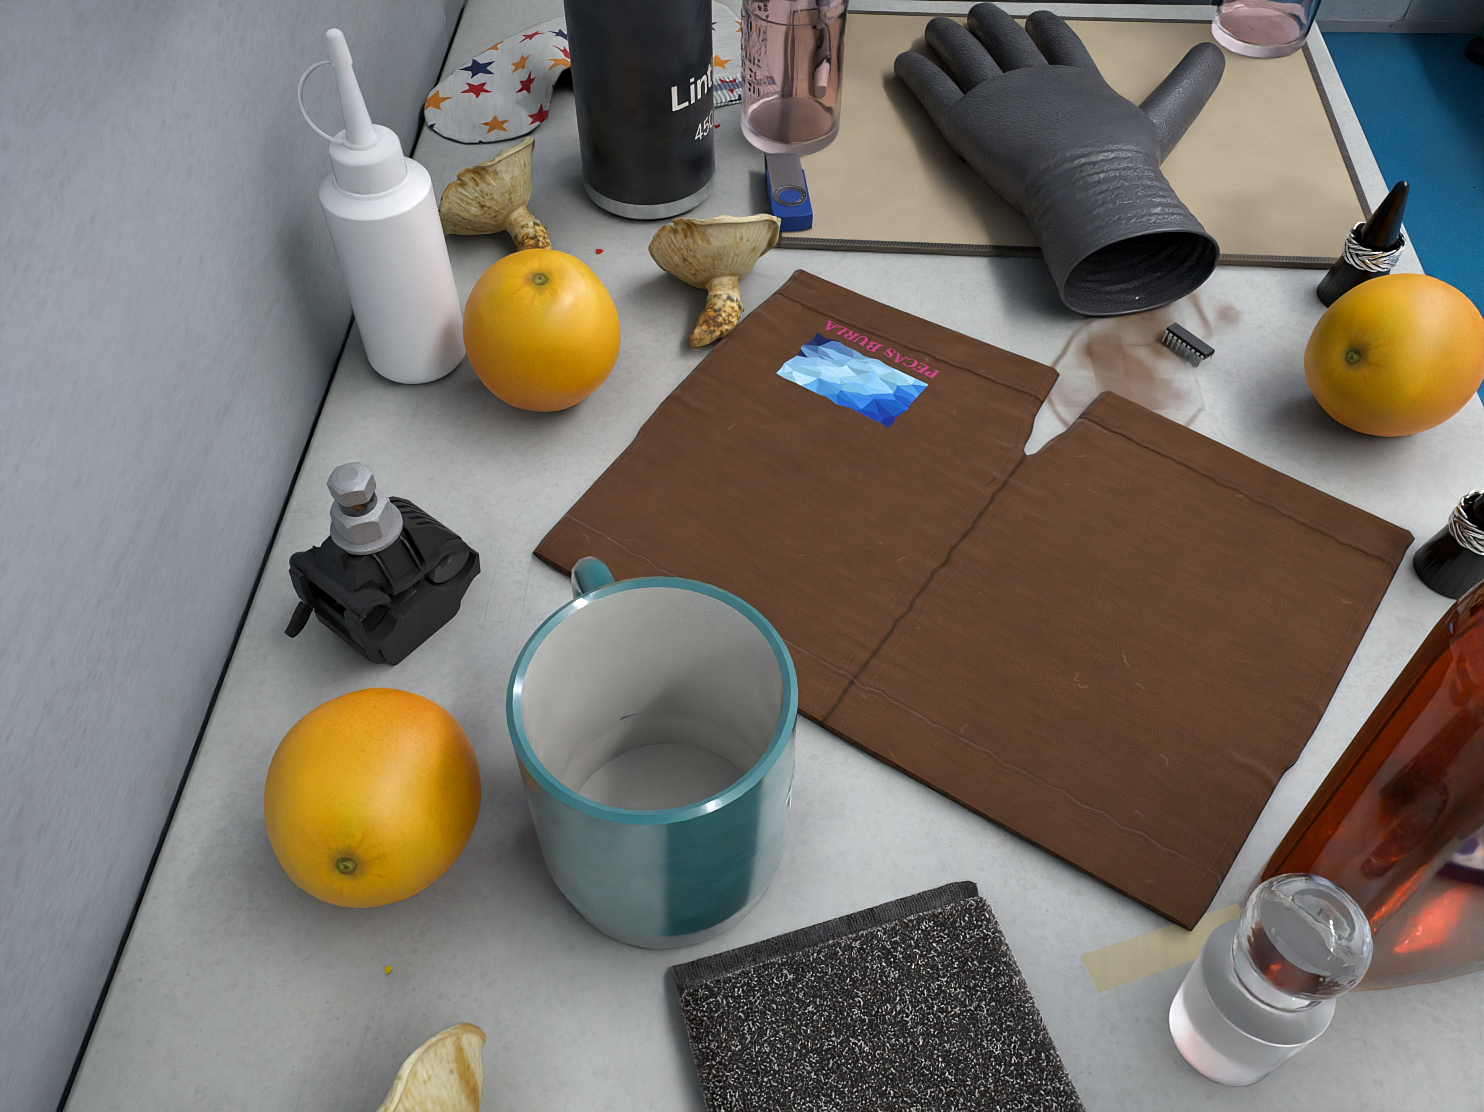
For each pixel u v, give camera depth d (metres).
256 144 0.492
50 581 0.366
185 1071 0.378
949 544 0.497
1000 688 0.455
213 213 0.458
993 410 0.543
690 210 0.638
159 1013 0.389
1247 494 0.513
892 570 0.489
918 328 0.576
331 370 0.580
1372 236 0.563
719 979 0.385
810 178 0.648
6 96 0.339
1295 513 0.507
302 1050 0.382
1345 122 0.684
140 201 0.408
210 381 0.460
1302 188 0.642
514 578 0.493
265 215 0.502
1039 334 0.580
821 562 0.492
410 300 0.521
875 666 0.461
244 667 0.467
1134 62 0.715
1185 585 0.485
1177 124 0.635
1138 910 0.409
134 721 0.416
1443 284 0.502
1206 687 0.456
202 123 0.448
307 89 0.541
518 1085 0.375
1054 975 0.396
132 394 0.406
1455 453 0.533
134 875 0.420
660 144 0.597
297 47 0.529
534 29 0.738
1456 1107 0.373
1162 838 0.419
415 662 0.468
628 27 0.551
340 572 0.438
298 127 0.533
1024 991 0.383
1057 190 0.580
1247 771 0.435
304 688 0.461
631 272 0.608
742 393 0.550
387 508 0.433
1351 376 0.501
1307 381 0.529
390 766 0.369
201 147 0.447
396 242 0.499
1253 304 0.593
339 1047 0.382
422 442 0.538
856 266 0.611
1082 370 0.565
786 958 0.384
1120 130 0.601
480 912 0.408
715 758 0.435
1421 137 1.987
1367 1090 0.375
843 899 0.411
